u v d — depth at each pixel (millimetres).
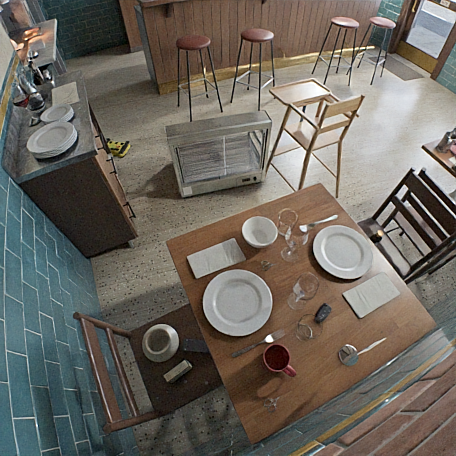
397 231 2020
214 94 3111
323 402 778
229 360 853
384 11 3710
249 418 758
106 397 715
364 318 923
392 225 2052
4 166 1052
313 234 1121
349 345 867
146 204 2174
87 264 1776
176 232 2022
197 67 3024
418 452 256
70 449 763
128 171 2390
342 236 1103
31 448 605
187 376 1077
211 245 1094
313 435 542
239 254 1063
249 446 745
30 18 2252
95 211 1512
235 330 890
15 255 946
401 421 366
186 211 2131
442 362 505
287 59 3265
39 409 719
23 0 2115
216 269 1027
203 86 3225
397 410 420
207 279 1012
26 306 894
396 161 2471
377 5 3219
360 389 722
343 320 921
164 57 2767
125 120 2841
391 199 1364
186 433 1314
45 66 1844
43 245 1222
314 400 782
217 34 2801
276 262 1050
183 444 1284
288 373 812
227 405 1394
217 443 1075
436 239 1441
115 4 3603
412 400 426
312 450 453
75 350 1125
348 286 992
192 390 1047
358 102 1484
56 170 1197
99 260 1890
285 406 775
